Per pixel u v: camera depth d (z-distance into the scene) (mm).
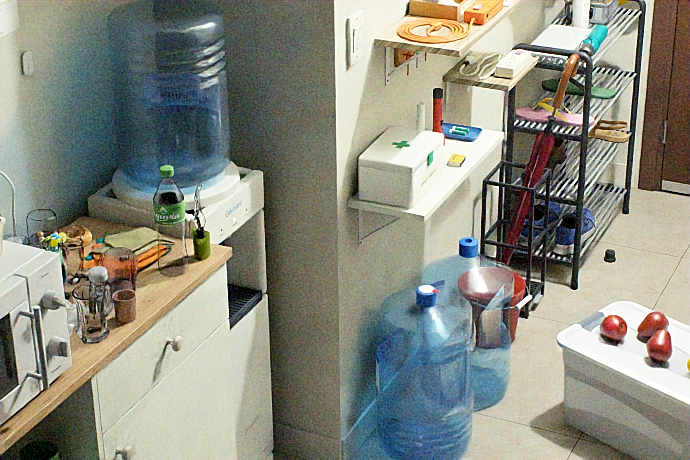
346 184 3641
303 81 3505
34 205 3302
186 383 3214
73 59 3336
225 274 3288
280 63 3513
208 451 3375
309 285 3755
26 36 3160
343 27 3450
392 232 3994
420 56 3941
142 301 3050
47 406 2704
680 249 5099
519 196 4616
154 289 3096
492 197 4764
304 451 3992
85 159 3456
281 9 3449
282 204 3685
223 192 3391
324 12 3401
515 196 5001
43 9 3198
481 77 4087
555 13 5033
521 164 4641
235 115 3634
